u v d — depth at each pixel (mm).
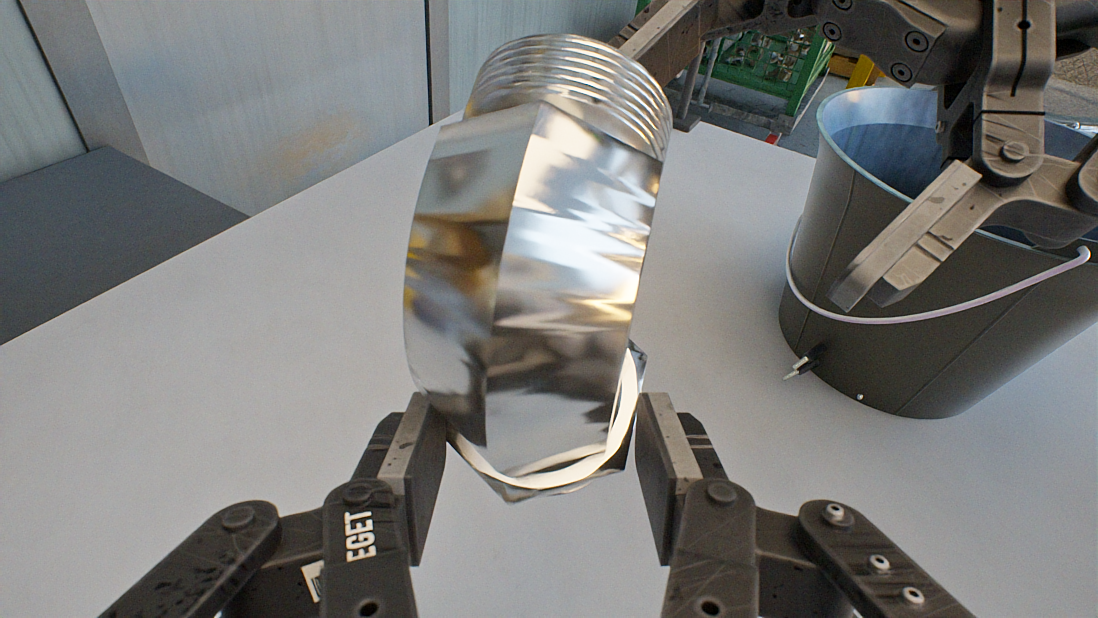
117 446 483
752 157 1007
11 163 1016
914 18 147
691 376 609
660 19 164
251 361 564
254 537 95
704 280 734
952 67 151
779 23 181
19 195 975
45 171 1033
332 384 553
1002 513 524
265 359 567
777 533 104
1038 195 131
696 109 2945
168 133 1235
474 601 422
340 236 723
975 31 142
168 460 479
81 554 418
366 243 718
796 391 609
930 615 82
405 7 1681
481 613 417
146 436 493
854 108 625
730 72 2520
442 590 425
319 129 1587
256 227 719
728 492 104
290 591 99
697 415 571
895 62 159
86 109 1072
